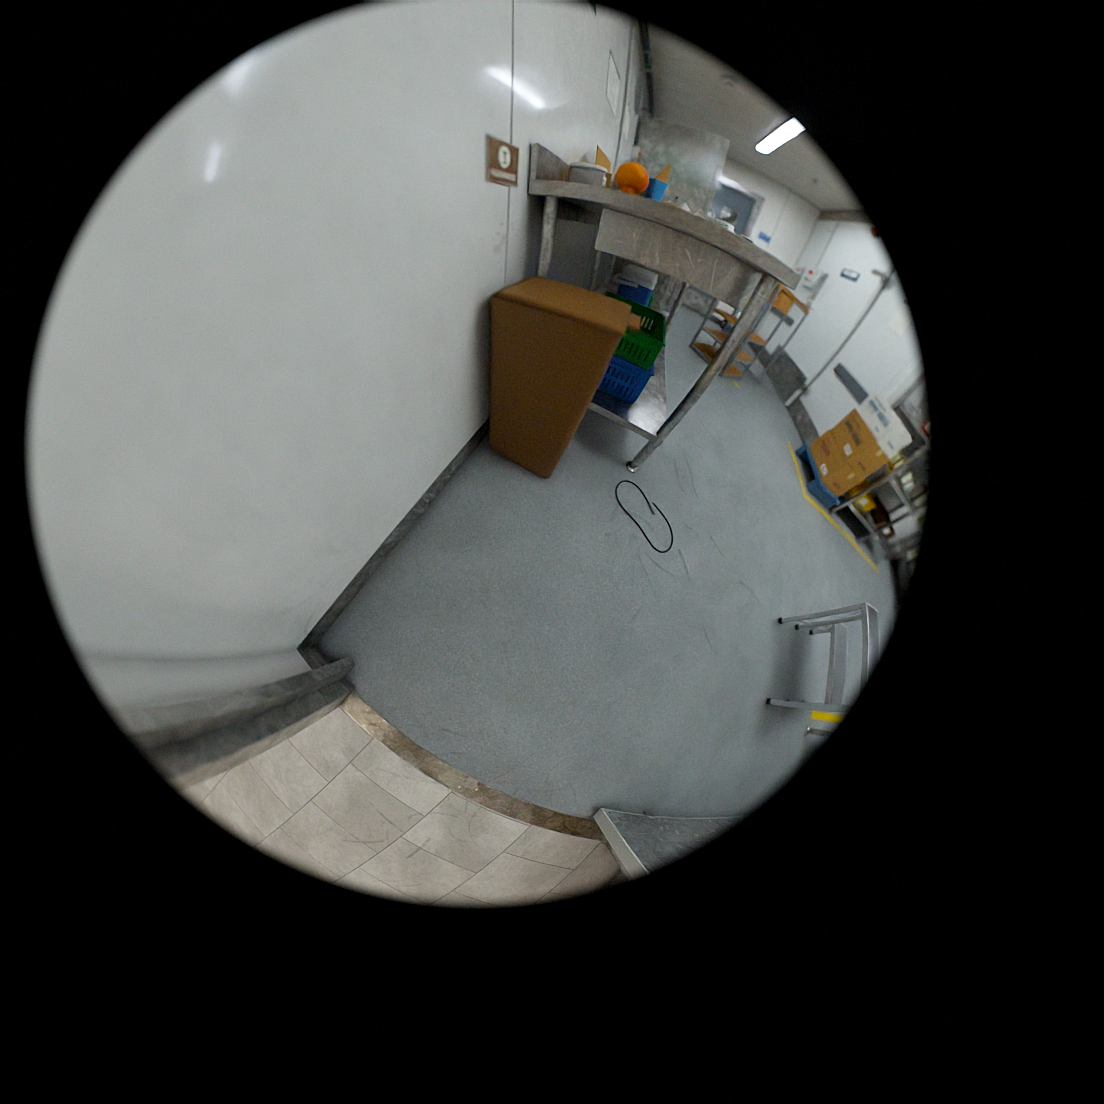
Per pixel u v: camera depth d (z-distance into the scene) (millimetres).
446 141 184
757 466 869
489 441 941
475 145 217
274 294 169
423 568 700
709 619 500
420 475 672
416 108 118
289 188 109
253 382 195
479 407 811
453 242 337
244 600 258
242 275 129
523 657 533
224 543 212
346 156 124
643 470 896
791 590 432
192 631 154
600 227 440
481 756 341
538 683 481
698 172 671
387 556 718
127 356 60
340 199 158
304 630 445
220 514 200
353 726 371
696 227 243
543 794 239
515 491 861
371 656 522
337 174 134
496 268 483
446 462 789
